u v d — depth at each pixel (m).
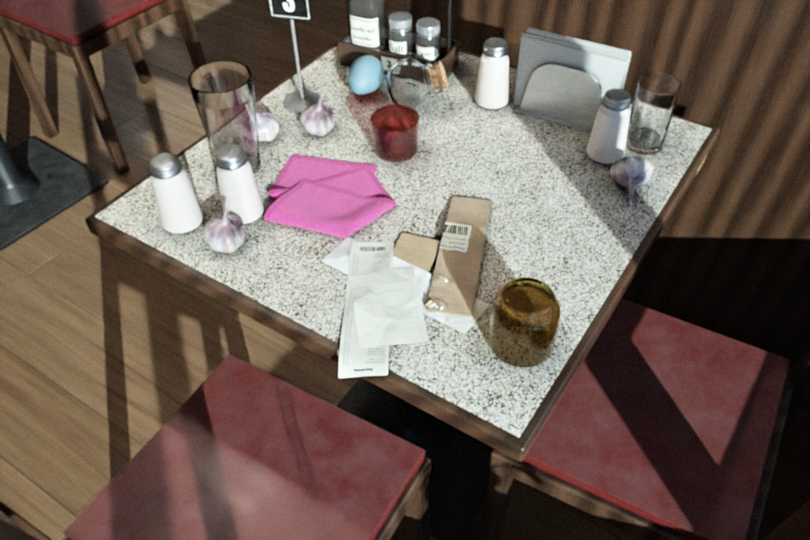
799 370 1.169
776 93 1.263
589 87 1.120
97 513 1.021
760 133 1.324
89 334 1.845
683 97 1.365
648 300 1.732
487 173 1.095
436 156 1.126
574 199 1.052
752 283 1.535
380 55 1.269
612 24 1.355
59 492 1.545
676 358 1.197
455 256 0.964
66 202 2.184
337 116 1.205
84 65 2.028
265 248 0.987
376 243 0.991
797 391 1.196
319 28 2.947
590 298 0.918
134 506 1.027
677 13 1.274
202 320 1.874
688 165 1.104
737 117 1.329
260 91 2.625
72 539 0.995
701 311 1.660
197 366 1.772
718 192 1.447
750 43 1.236
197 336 1.837
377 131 1.174
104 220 1.031
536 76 1.153
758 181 1.384
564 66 1.119
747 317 1.597
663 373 1.177
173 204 0.970
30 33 2.068
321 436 1.102
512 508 1.509
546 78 1.146
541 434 1.100
